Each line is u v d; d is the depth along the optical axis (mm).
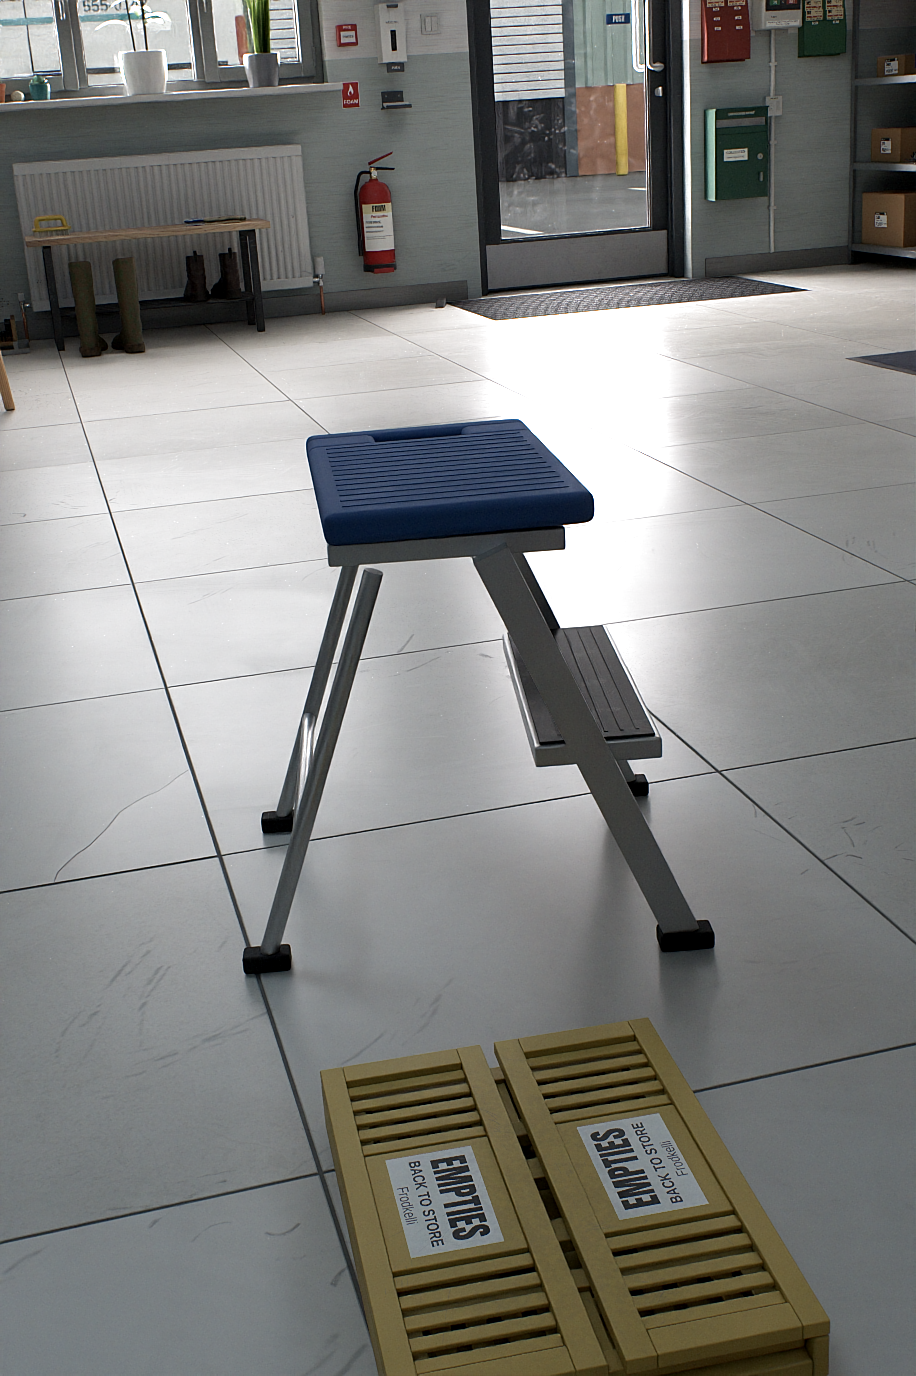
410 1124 1328
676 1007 1574
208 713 2444
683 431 4265
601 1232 1181
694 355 5489
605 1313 1104
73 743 2359
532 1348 1080
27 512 3833
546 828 1981
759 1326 1081
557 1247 1168
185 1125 1440
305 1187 1345
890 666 2453
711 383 4939
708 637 2637
